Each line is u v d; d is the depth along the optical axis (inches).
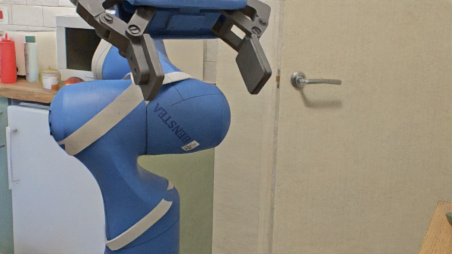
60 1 105.06
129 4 17.71
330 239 74.48
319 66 68.88
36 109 80.92
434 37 71.77
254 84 17.66
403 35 70.69
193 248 93.52
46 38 92.90
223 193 97.21
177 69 32.77
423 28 71.13
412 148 74.50
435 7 70.90
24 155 83.08
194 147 31.25
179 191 86.88
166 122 29.97
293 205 72.11
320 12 67.43
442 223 42.92
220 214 98.24
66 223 81.78
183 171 87.25
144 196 30.62
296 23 67.00
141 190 30.58
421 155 75.05
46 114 79.76
